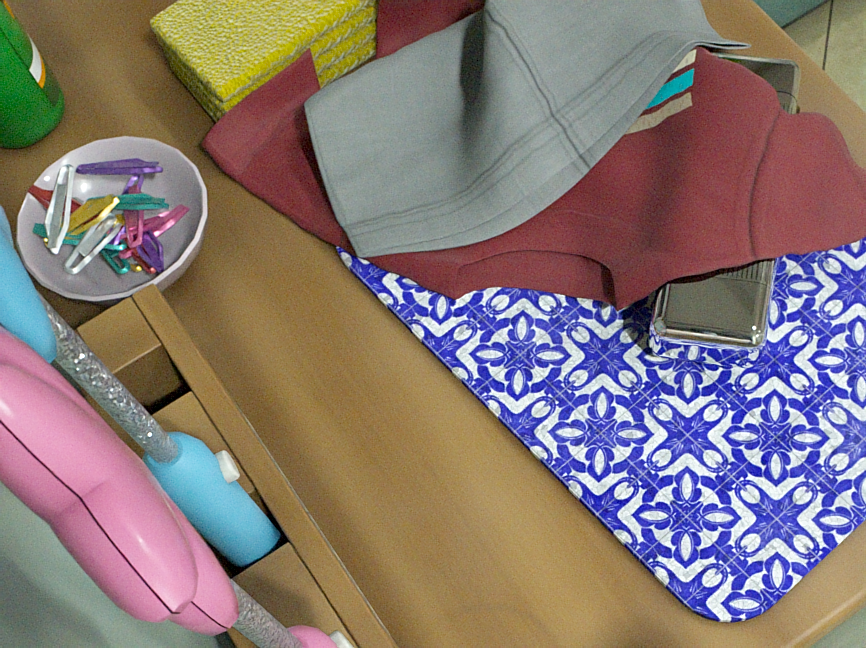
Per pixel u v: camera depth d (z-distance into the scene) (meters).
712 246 0.401
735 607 0.386
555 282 0.432
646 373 0.418
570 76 0.433
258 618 0.240
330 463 0.417
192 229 0.444
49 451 0.143
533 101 0.426
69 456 0.145
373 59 0.481
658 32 0.439
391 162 0.448
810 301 0.425
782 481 0.401
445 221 0.438
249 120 0.458
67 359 0.240
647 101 0.431
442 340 0.428
